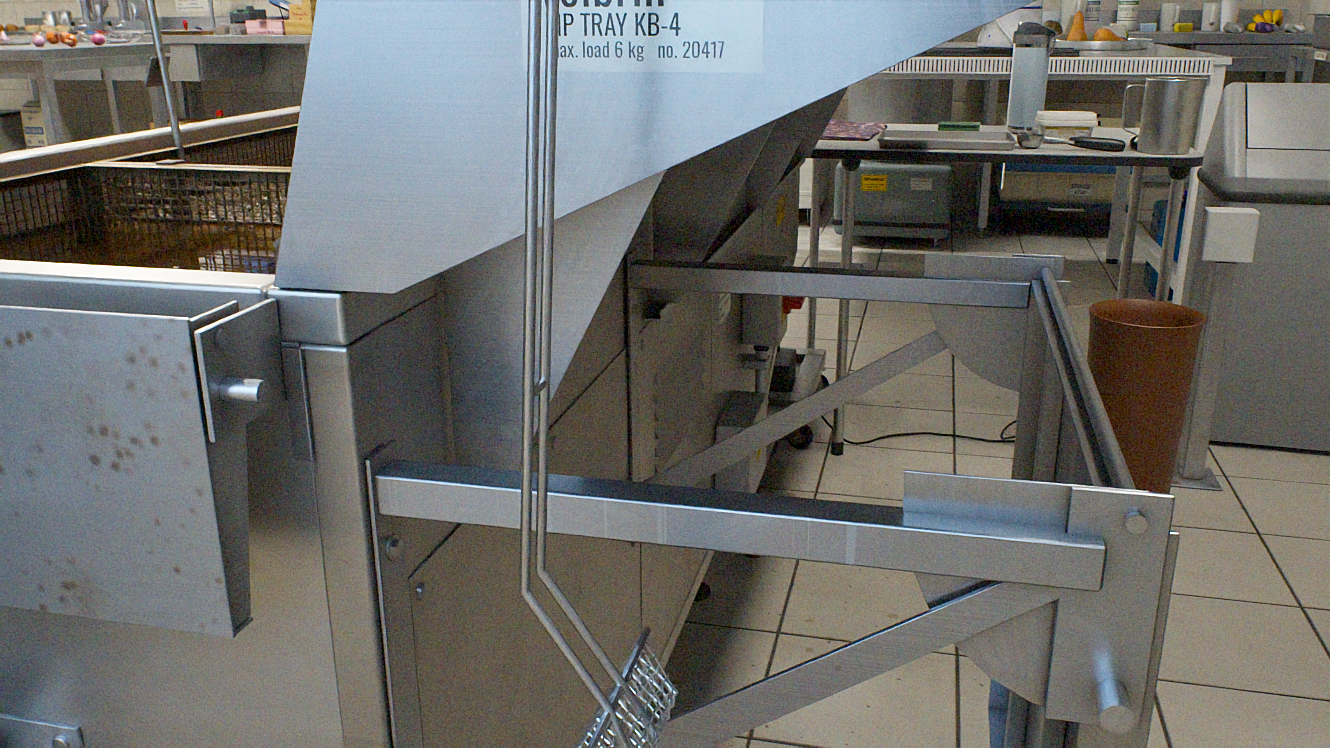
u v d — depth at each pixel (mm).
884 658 582
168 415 543
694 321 1446
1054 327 869
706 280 1089
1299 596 2033
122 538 574
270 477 621
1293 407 2638
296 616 648
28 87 6816
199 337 521
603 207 646
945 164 4793
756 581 2101
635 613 1241
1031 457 1069
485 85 516
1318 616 1966
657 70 495
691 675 1808
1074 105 5429
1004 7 453
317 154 548
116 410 550
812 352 3037
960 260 1029
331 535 620
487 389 702
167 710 696
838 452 2676
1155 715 1698
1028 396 1052
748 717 613
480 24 508
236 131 1440
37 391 558
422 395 676
